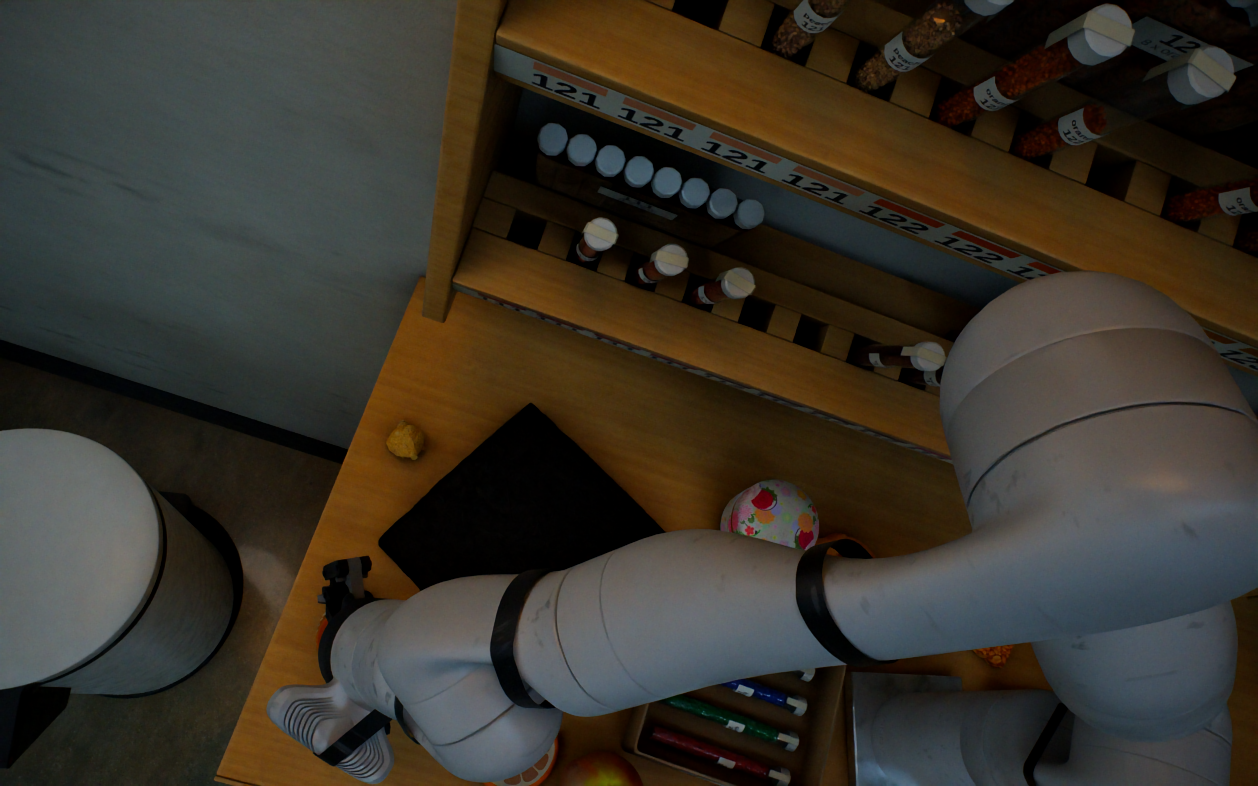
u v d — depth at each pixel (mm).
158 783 1425
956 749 704
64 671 955
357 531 785
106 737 1428
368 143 702
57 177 890
